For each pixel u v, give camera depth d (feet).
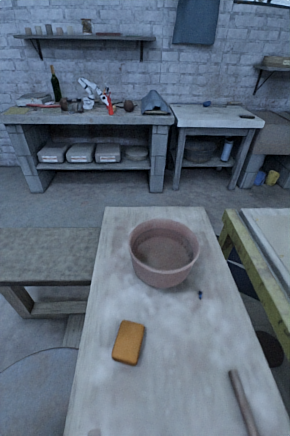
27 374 2.701
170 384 1.174
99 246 1.968
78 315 3.752
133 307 1.518
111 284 1.660
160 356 1.280
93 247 2.381
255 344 1.339
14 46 6.057
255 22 5.828
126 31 5.911
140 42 6.065
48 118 5.424
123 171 8.390
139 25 5.832
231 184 7.282
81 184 7.575
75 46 6.101
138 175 8.157
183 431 1.027
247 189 7.521
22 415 2.388
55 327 3.767
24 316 3.788
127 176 8.081
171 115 5.651
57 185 7.498
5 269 2.128
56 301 4.148
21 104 6.039
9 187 7.349
